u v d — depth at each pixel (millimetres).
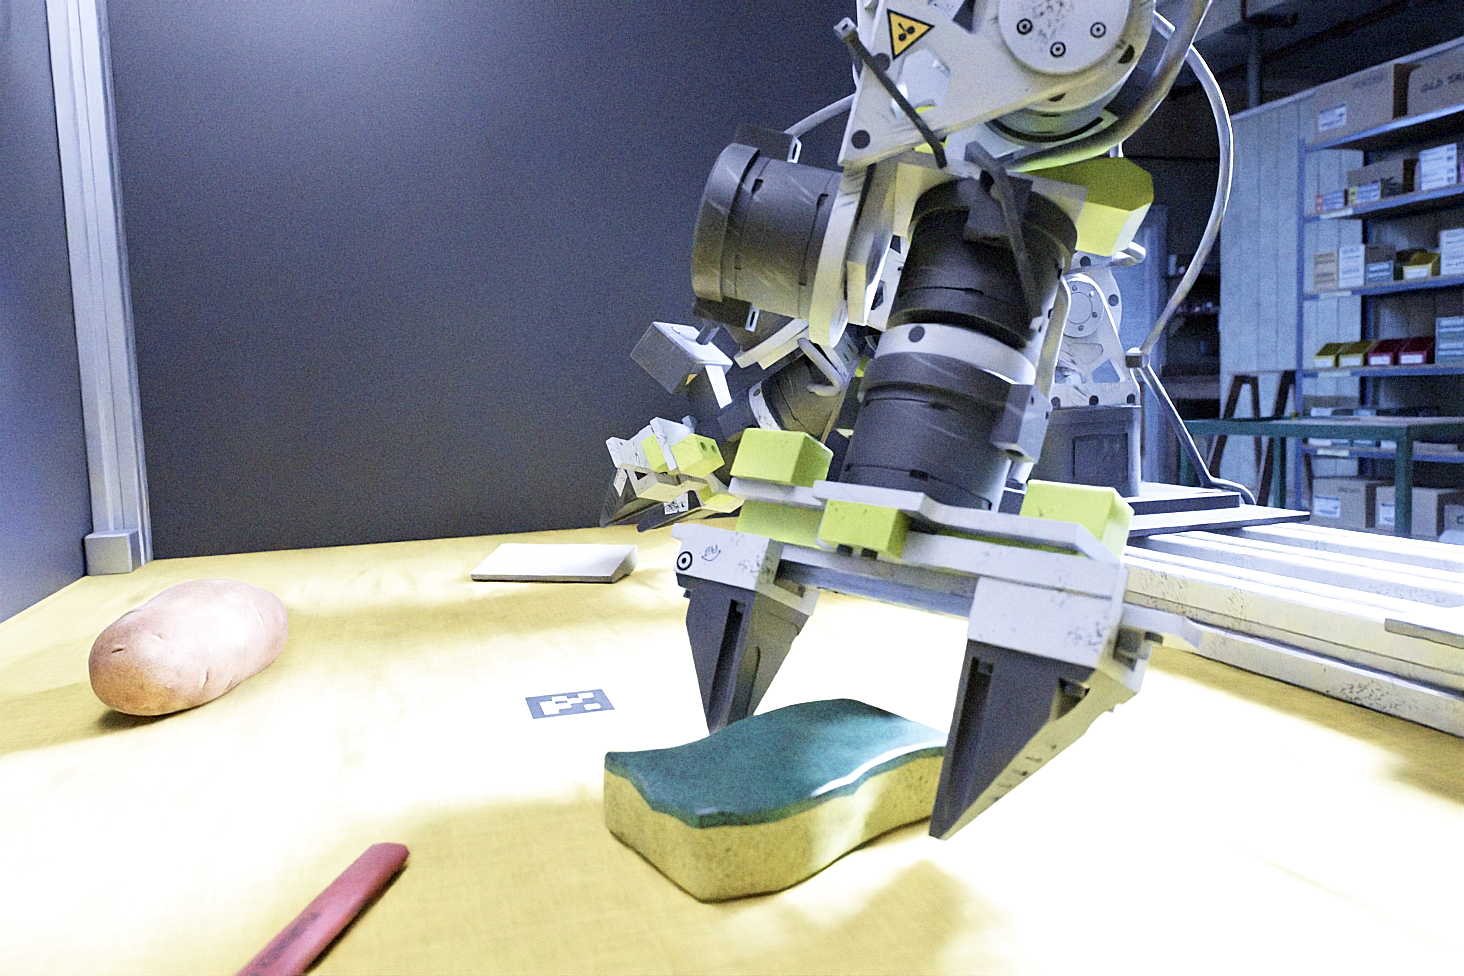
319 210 1040
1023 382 367
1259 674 497
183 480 1022
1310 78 8335
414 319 1074
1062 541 317
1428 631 392
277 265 1033
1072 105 352
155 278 1002
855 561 372
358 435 1067
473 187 1082
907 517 348
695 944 274
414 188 1065
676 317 1156
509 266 1099
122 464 970
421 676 552
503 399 1107
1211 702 459
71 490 911
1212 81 681
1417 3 6141
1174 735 419
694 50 1140
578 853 331
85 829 365
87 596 831
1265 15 5900
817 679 518
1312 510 5290
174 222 1003
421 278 1074
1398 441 2787
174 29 992
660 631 635
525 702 497
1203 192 8228
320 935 274
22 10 863
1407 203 4651
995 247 366
